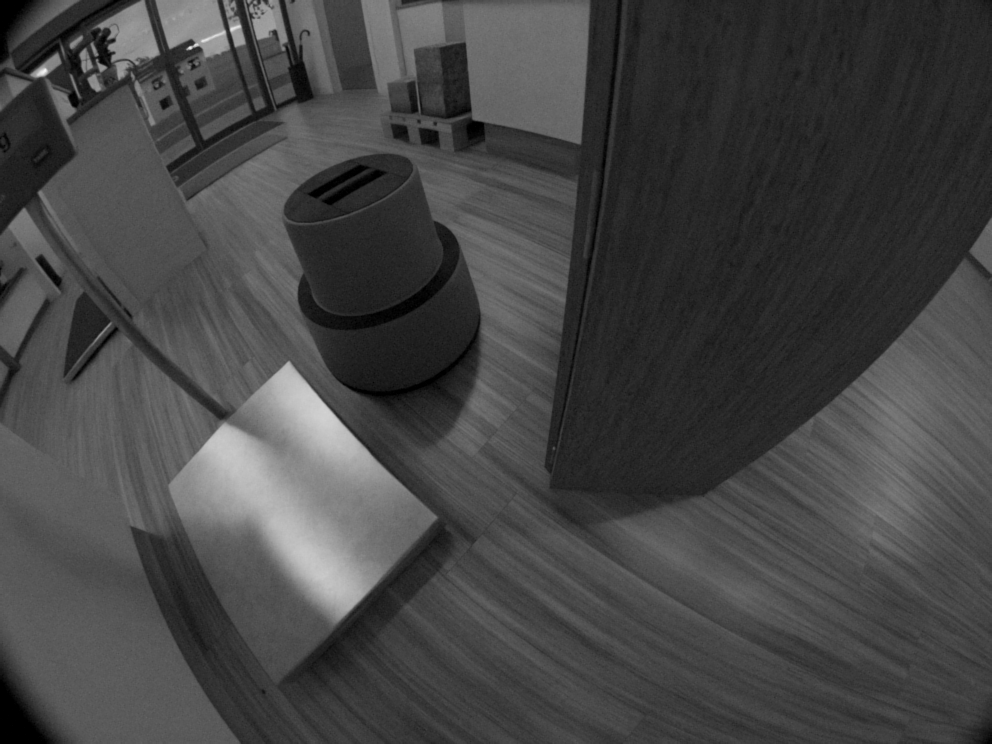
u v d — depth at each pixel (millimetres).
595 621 495
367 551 498
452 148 1491
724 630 456
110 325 902
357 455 597
